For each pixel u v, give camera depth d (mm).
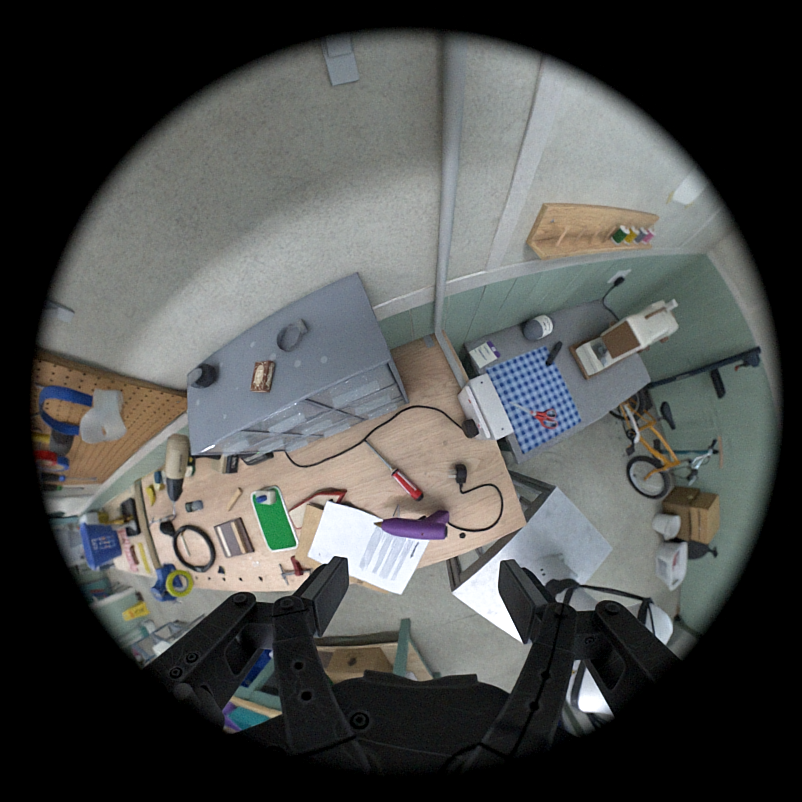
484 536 447
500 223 247
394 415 521
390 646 926
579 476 1220
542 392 654
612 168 131
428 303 416
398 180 159
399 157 133
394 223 215
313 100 59
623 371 630
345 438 527
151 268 108
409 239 248
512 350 693
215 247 141
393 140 114
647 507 1064
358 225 202
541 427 632
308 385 239
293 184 126
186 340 222
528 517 493
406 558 450
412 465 499
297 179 123
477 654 993
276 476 524
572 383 648
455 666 980
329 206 165
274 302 259
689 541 686
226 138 57
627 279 566
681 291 676
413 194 181
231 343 269
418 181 165
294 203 145
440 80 59
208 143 52
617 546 1047
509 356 690
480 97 74
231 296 209
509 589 67
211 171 74
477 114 92
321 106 66
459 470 448
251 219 138
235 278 190
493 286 424
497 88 62
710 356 604
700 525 616
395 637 1098
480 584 457
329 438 531
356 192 160
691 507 734
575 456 1252
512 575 67
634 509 1086
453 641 1050
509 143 124
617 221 236
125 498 583
